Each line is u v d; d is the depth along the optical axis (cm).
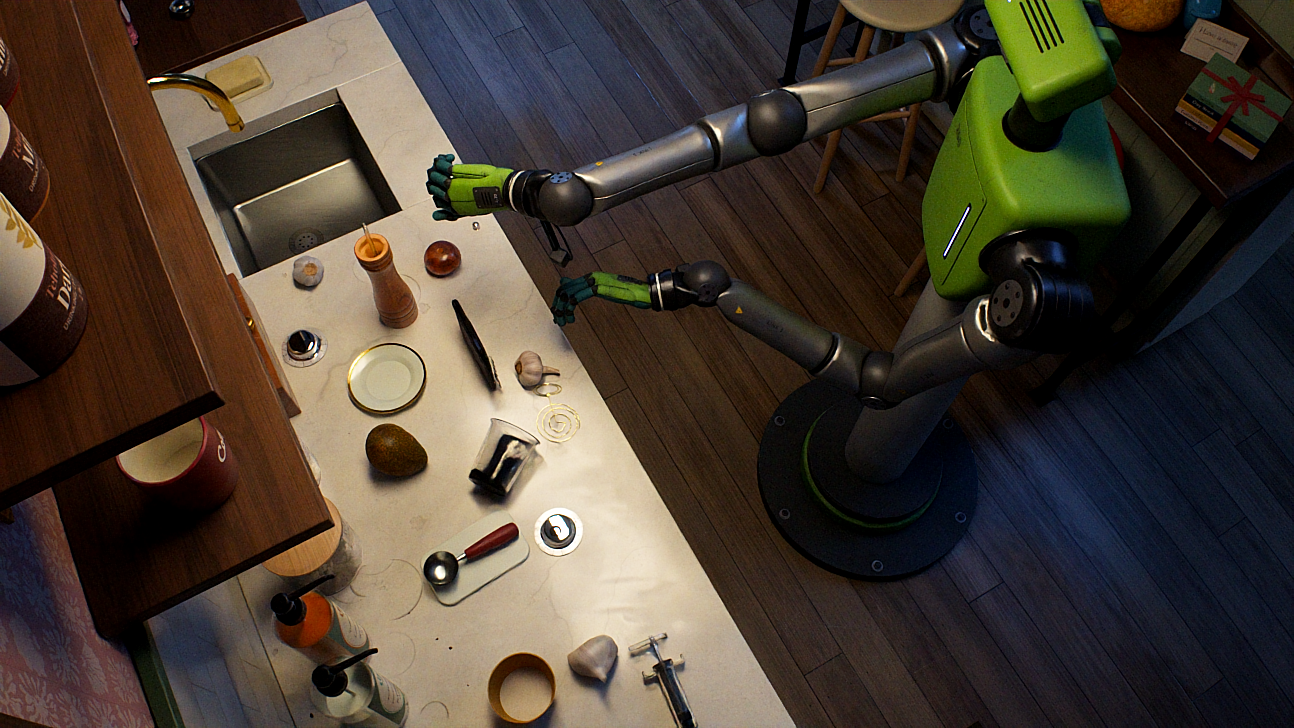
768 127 140.5
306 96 186.8
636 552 148.2
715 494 247.7
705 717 137.8
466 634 142.5
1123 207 126.3
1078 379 263.4
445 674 140.0
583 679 139.9
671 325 269.3
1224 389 262.5
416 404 158.6
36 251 64.8
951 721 224.2
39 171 75.1
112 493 95.7
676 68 310.5
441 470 153.7
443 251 166.5
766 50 314.2
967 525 240.1
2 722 60.1
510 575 146.4
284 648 141.3
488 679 139.8
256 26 196.1
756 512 245.8
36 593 81.2
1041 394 258.5
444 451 155.1
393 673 140.0
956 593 237.4
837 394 255.3
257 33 195.3
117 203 76.1
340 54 191.6
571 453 155.1
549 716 137.7
